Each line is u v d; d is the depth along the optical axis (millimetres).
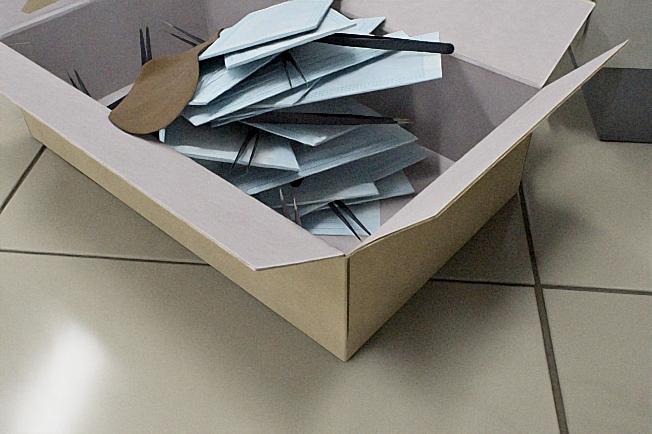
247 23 565
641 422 413
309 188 540
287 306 462
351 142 541
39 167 615
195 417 420
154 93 486
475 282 504
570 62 745
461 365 446
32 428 416
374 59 505
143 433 412
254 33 507
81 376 444
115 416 421
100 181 585
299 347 459
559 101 385
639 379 436
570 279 503
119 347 461
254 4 685
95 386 438
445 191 351
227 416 420
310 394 431
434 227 461
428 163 606
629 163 607
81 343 464
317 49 528
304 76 480
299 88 482
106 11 653
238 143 495
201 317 480
